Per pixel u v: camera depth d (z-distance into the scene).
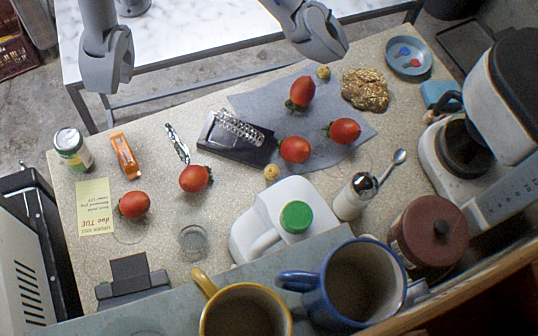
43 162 2.073
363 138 0.860
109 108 1.973
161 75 2.159
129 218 0.909
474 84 0.586
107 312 0.469
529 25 1.548
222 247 0.831
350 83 0.900
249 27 1.058
